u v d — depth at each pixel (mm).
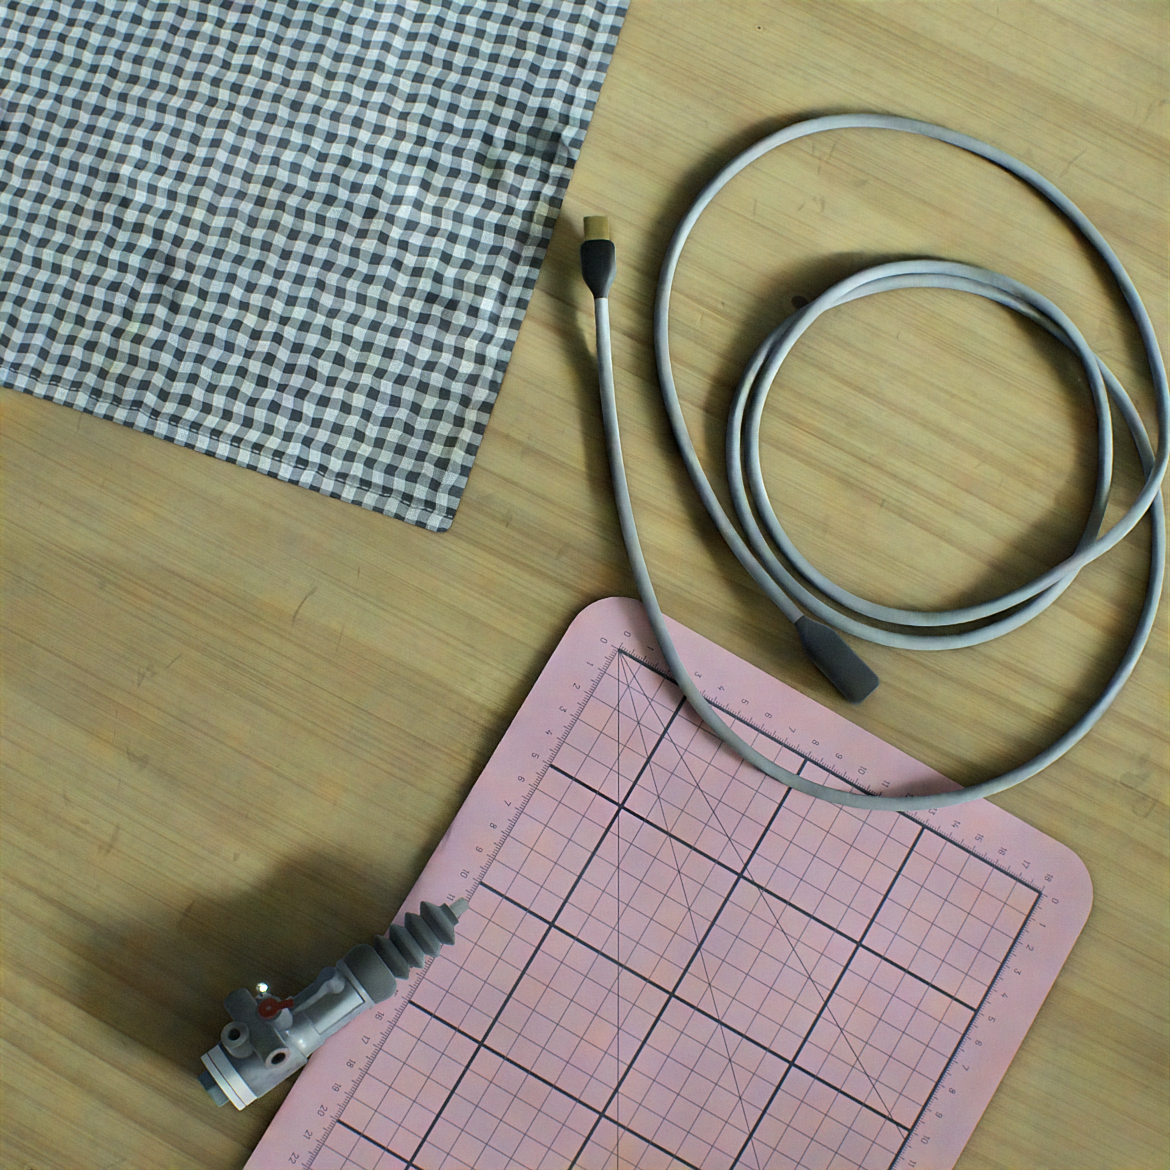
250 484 981
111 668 960
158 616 966
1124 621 977
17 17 1029
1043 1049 933
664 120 1026
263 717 957
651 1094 922
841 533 982
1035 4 1046
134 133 1017
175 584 970
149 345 993
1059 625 975
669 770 954
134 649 963
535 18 1035
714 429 992
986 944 940
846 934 939
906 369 1001
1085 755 962
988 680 969
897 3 1043
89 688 958
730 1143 918
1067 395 1000
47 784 948
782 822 950
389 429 987
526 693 963
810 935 939
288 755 954
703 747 956
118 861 941
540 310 1003
